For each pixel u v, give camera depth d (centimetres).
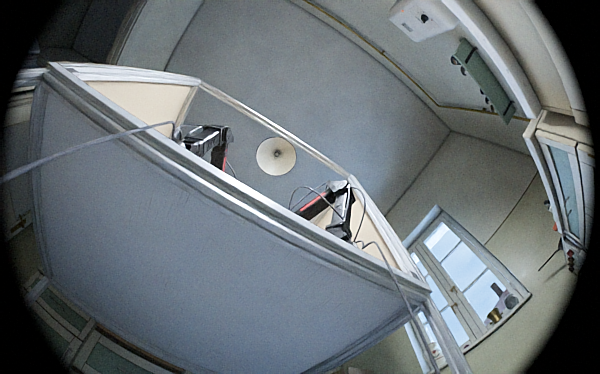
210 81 220.4
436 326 41.9
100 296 55.7
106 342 65.6
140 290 52.1
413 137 244.6
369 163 256.8
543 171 41.6
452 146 227.1
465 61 92.5
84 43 186.0
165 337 62.2
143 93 79.6
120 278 50.7
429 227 219.3
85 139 35.5
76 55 180.5
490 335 91.4
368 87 224.4
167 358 65.1
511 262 107.5
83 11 161.5
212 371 71.5
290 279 48.4
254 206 40.1
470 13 27.9
